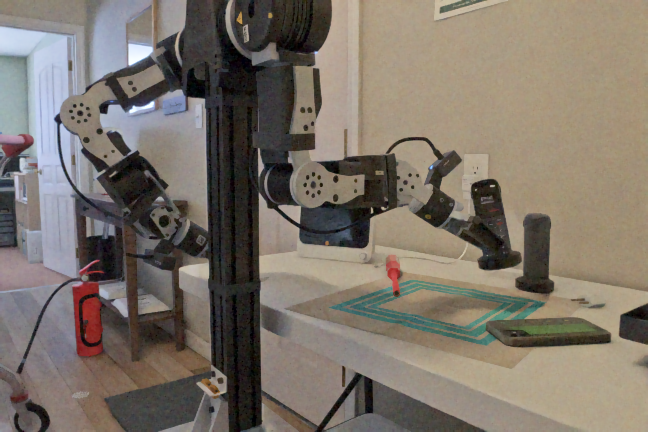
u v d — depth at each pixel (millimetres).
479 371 554
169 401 1986
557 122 1041
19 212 5519
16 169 6104
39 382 2146
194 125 2420
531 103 1083
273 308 809
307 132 612
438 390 551
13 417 1831
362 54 1486
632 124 925
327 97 1628
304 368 1829
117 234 3246
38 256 4847
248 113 744
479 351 613
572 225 1030
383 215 1462
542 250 902
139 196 827
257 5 576
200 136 2375
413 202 805
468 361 583
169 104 2611
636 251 935
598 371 548
